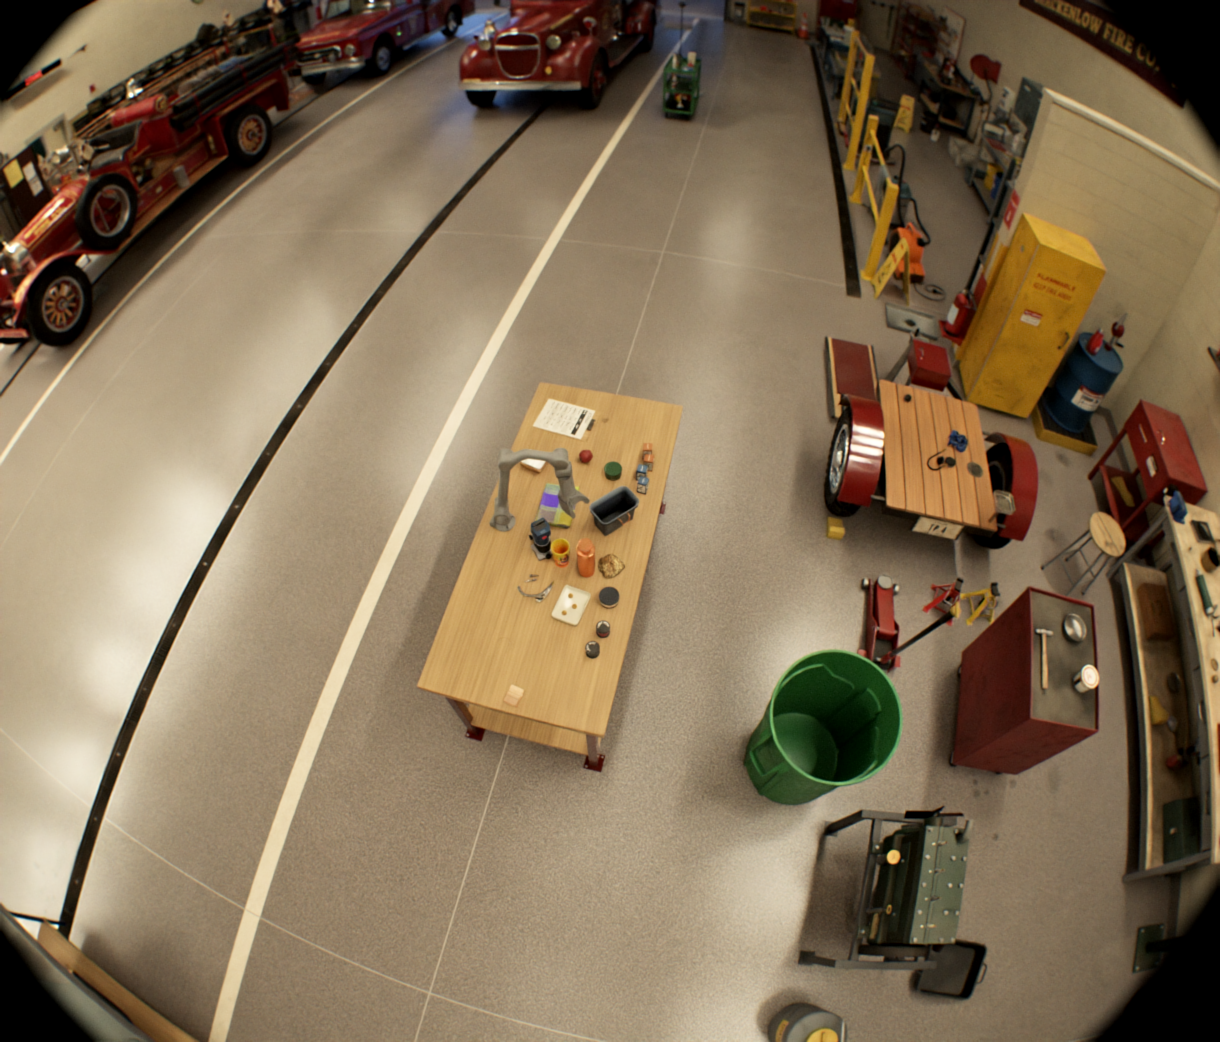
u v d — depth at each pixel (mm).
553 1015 2431
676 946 2635
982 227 6479
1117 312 3778
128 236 6020
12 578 3820
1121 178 2915
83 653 3481
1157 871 2154
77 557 3944
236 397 4839
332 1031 2296
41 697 3255
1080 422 4222
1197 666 2411
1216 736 2061
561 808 3068
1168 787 2525
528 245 5889
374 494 4214
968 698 3014
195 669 3468
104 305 6041
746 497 4143
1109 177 2964
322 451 4449
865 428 3489
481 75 7515
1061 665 2422
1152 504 3740
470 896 2794
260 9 9600
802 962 2527
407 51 11434
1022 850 2713
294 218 6635
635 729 3307
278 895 2721
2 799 2757
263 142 7908
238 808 2988
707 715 3338
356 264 5869
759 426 4492
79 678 3370
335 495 4218
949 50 8819
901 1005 2314
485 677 2595
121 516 4163
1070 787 2878
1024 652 2520
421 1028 2358
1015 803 2884
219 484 4308
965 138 8510
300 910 2686
